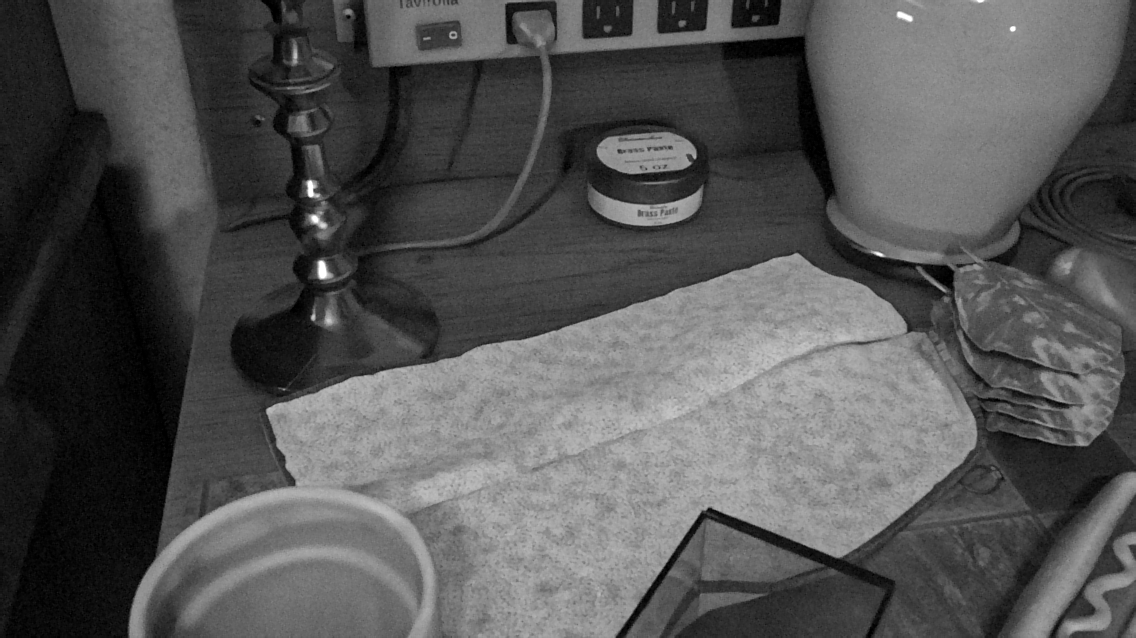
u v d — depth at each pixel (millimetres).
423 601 377
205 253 845
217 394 623
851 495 545
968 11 582
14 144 630
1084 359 548
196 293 864
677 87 806
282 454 576
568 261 730
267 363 626
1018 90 596
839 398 592
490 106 791
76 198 677
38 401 626
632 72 794
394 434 586
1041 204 784
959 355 598
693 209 766
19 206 628
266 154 784
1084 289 612
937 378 617
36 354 577
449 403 608
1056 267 631
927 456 567
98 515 717
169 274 851
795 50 805
